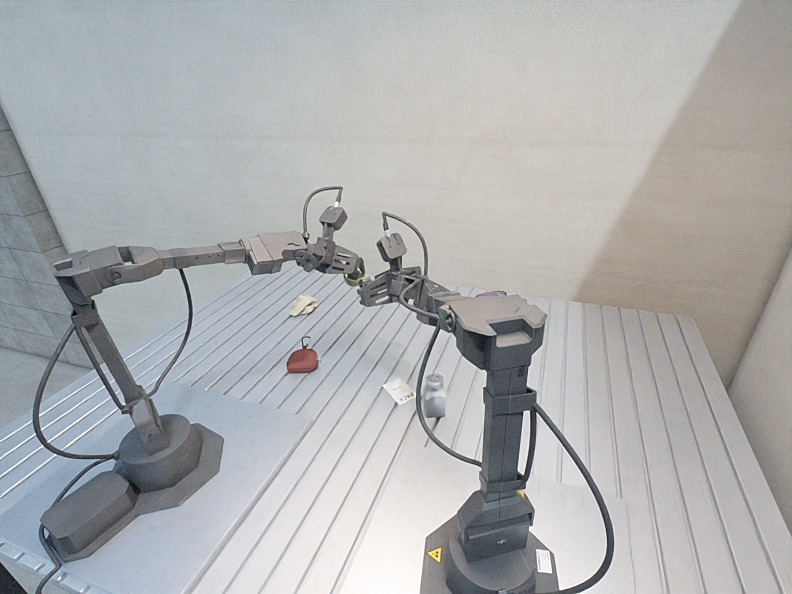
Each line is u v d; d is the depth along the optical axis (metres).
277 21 1.415
